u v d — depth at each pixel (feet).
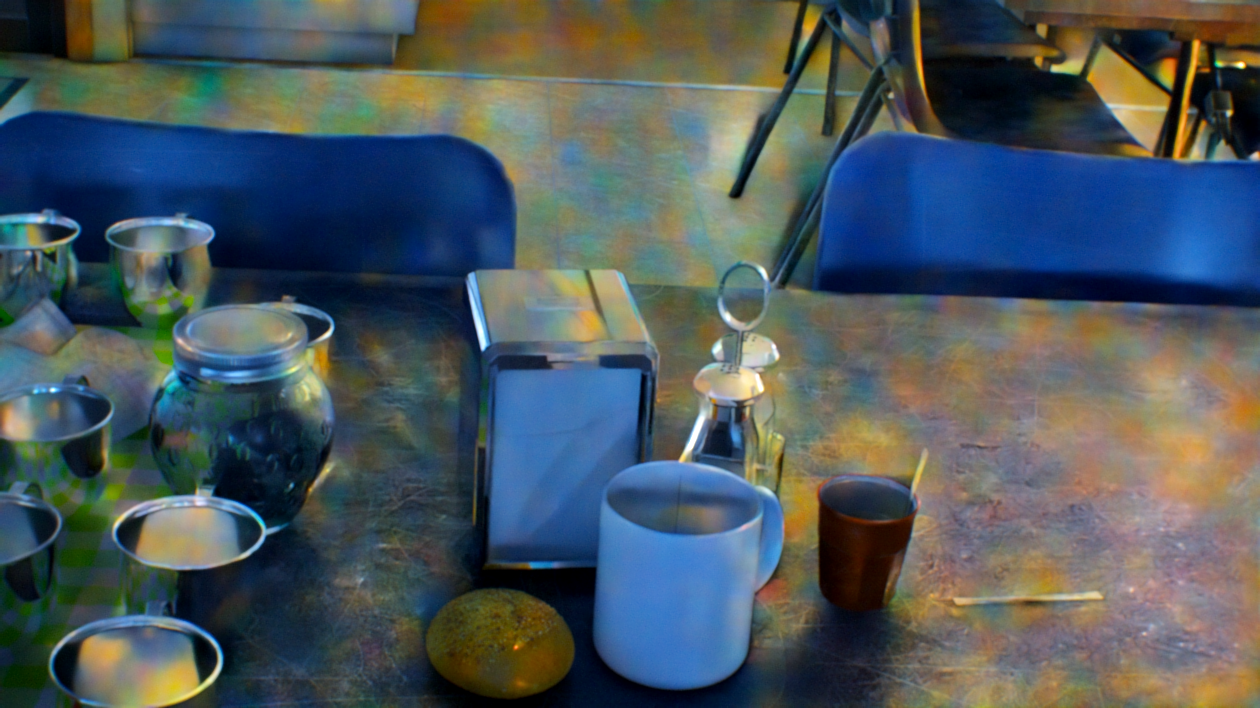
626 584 3.080
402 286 4.748
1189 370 4.570
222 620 3.085
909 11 9.242
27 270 4.261
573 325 3.357
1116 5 8.520
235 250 5.064
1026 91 10.529
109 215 5.019
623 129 14.481
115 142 4.992
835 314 4.759
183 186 5.031
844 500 3.499
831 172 5.278
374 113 14.458
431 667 3.179
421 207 4.997
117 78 14.902
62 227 4.444
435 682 3.139
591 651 3.256
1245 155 9.638
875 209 5.278
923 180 5.293
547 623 3.140
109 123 4.982
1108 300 5.362
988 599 3.491
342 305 4.609
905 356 4.539
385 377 4.239
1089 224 5.333
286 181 5.033
